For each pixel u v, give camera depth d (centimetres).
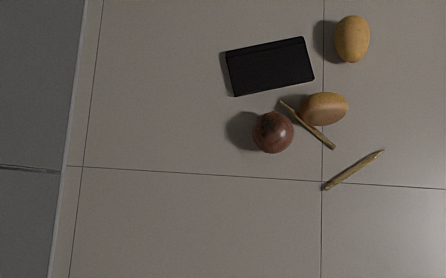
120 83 65.0
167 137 63.3
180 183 62.0
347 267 59.8
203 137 63.4
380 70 65.7
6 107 34.5
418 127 63.9
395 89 65.1
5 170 35.0
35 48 39.1
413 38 66.8
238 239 60.5
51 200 45.0
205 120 63.9
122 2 67.7
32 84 38.9
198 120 63.9
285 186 62.0
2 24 33.1
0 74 33.3
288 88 65.0
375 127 63.9
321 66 65.8
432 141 63.5
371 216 61.2
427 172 62.6
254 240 60.4
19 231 38.1
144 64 65.6
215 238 60.5
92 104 64.3
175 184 61.9
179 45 66.3
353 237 60.6
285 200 61.6
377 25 67.2
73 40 48.6
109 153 62.8
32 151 39.8
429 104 64.7
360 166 61.7
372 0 68.1
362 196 61.8
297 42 64.8
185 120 63.9
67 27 46.6
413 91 65.1
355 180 62.3
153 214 61.1
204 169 62.4
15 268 37.8
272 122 57.0
